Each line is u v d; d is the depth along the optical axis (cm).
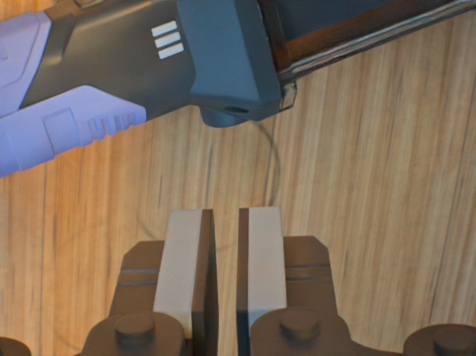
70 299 37.1
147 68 30.7
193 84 31.5
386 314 42.0
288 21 31.7
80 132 30.9
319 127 37.8
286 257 15.9
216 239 38.2
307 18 31.9
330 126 38.0
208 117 33.3
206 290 14.5
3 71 29.3
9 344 12.8
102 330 13.0
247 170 37.5
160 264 15.8
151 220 37.0
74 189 35.7
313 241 16.4
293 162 38.0
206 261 15.0
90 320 37.7
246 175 37.6
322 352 12.3
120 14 29.9
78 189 35.7
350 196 39.3
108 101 30.7
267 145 37.4
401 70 38.1
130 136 35.6
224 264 38.7
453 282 42.5
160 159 36.3
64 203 35.7
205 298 14.2
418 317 42.6
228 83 31.4
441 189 40.6
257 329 12.9
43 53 29.7
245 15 30.4
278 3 31.4
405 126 39.0
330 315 13.1
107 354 12.5
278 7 31.4
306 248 16.1
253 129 37.0
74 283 37.0
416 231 40.9
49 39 29.8
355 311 41.4
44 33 29.9
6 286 36.1
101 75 30.3
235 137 36.9
